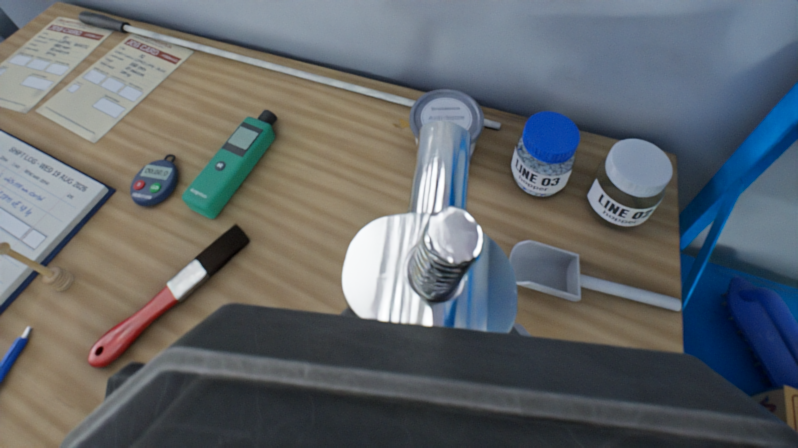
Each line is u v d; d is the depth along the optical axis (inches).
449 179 5.50
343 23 26.55
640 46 20.06
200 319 19.28
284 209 22.43
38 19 35.16
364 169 23.60
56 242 21.96
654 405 2.50
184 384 2.65
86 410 17.40
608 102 23.10
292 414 2.33
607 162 19.09
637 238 20.03
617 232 20.29
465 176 5.69
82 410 17.41
